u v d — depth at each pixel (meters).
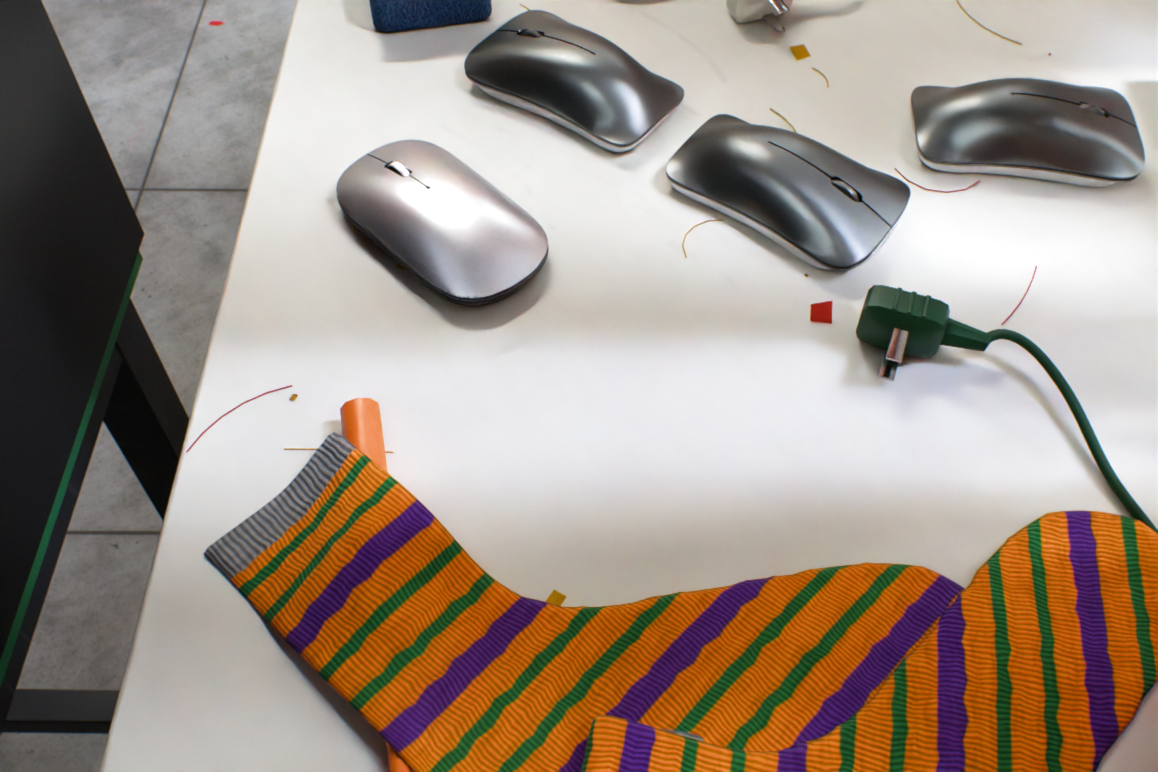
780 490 0.430
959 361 0.468
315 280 0.493
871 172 0.508
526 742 0.368
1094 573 0.406
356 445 0.424
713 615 0.395
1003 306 0.486
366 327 0.477
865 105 0.566
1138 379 0.463
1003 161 0.526
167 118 1.818
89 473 1.413
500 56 0.556
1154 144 0.549
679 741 0.360
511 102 0.561
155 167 1.749
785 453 0.440
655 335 0.475
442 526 0.400
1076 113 0.524
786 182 0.494
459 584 0.395
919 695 0.375
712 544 0.416
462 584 0.395
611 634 0.391
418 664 0.375
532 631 0.391
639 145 0.547
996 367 0.466
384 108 0.562
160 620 0.396
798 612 0.395
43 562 0.485
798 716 0.373
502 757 0.365
